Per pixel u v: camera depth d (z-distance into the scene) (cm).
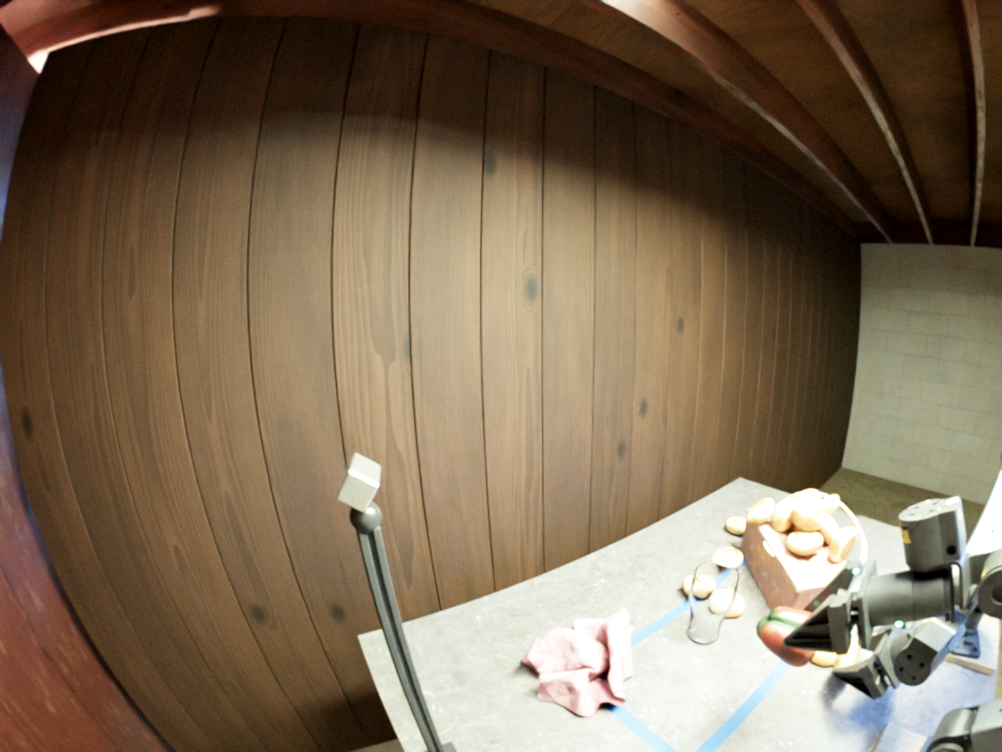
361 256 81.0
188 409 61.5
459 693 51.1
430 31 83.2
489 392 105.2
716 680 52.6
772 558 71.1
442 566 103.1
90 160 35.8
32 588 25.3
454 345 97.7
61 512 38.5
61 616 32.7
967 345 228.4
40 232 30.3
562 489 124.7
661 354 143.1
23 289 29.3
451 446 100.8
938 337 251.4
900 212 248.3
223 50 49.0
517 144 98.5
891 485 284.3
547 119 102.3
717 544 95.8
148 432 55.5
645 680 54.6
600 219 118.6
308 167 69.7
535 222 105.7
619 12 72.2
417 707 33.5
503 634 66.2
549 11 94.8
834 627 31.2
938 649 26.0
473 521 107.3
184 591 60.0
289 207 69.2
